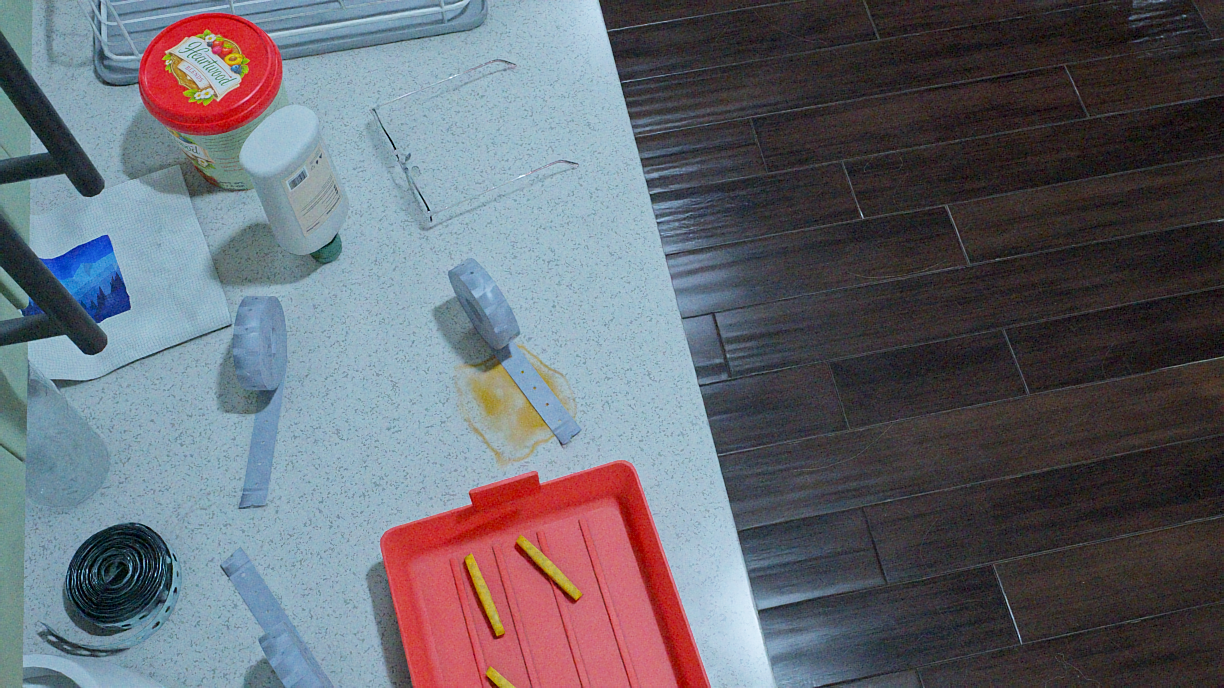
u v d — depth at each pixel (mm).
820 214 2071
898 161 2120
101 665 741
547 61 1076
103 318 956
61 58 1080
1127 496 1841
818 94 2186
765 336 1966
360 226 999
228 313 952
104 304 963
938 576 1786
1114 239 2046
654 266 981
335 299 968
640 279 976
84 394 932
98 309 961
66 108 1055
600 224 999
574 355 945
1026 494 1843
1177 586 1778
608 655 837
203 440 914
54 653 843
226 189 1016
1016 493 1844
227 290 972
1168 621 1755
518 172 1023
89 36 1091
